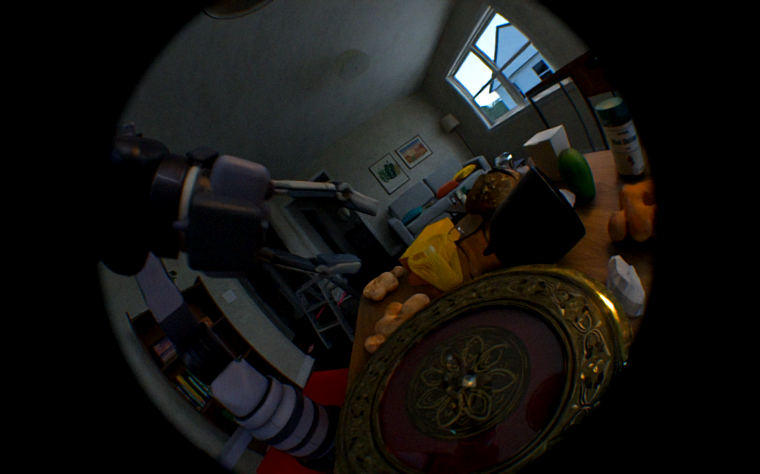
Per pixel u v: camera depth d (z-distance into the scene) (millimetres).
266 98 1155
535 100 1096
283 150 2194
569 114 778
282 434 117
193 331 147
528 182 126
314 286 6168
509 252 147
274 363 1251
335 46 1029
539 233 115
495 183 315
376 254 4504
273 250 94
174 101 374
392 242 3410
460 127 2967
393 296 391
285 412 158
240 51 504
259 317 1528
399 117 3080
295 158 2654
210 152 88
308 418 174
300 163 2942
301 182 91
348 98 2072
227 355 175
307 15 525
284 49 759
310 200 5557
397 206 3015
